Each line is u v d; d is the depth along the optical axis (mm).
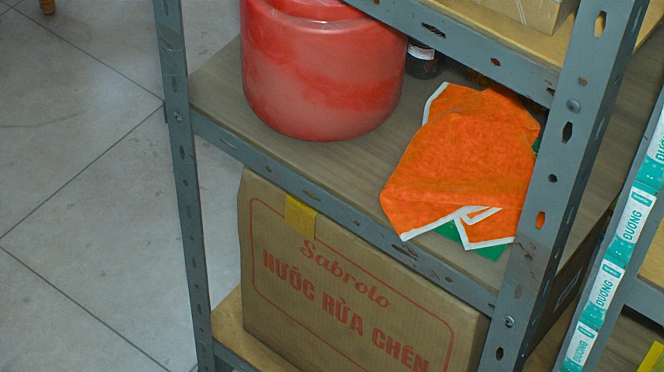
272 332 1593
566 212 956
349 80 1140
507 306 1094
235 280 1888
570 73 840
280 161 1206
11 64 2212
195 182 1356
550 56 855
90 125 2111
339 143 1217
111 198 1996
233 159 2066
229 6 2346
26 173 2028
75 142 2082
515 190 1153
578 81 842
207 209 1987
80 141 2084
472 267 1113
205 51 2254
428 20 907
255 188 1364
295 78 1140
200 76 1279
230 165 2056
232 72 1284
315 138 1206
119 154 2066
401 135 1228
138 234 1945
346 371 1508
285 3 1076
